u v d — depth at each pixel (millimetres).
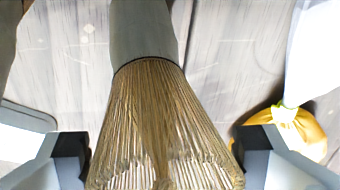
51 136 121
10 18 101
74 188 117
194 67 221
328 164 339
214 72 227
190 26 204
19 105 227
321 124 285
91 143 267
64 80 216
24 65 204
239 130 119
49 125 233
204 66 222
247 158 111
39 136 226
